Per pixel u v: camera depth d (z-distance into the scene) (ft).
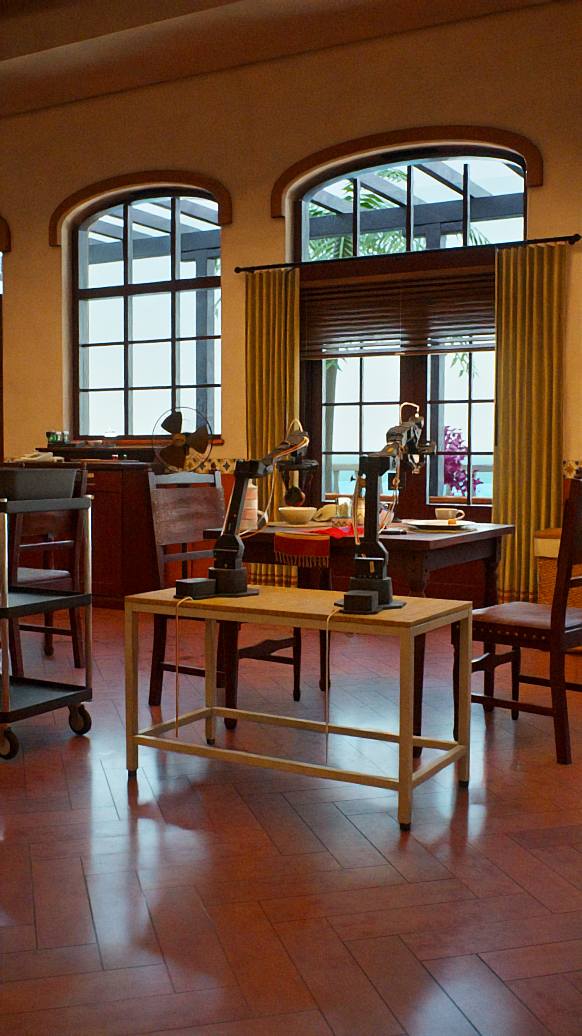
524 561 19.704
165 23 20.409
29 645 18.646
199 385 24.196
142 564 23.511
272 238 22.518
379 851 8.995
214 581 10.944
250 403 22.521
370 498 10.354
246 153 22.730
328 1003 6.472
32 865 8.643
